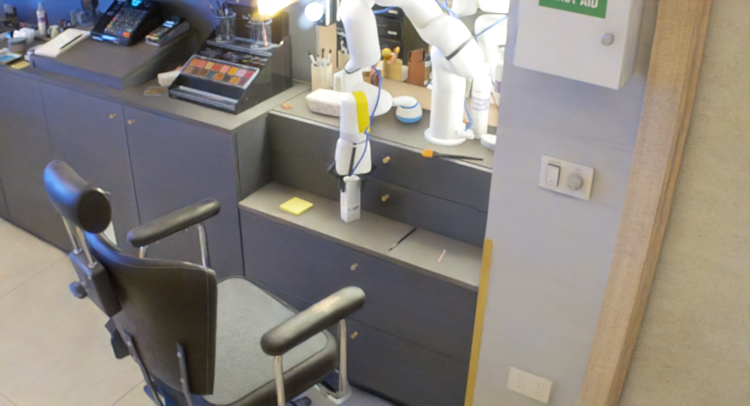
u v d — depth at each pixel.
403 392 2.387
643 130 1.454
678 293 1.670
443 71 2.114
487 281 1.850
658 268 1.671
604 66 1.319
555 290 1.756
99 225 1.471
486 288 1.862
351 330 2.383
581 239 1.658
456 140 2.204
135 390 2.517
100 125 2.617
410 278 2.150
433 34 1.957
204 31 2.771
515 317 1.856
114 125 2.571
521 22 1.366
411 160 2.184
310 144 2.361
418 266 2.111
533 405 1.955
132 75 2.554
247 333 2.019
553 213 1.668
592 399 1.823
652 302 1.718
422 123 2.332
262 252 2.441
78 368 2.595
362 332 2.360
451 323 2.145
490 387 2.007
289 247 2.361
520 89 1.575
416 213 2.262
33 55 2.756
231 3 2.551
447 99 2.135
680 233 1.604
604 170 1.554
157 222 2.080
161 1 2.821
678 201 1.574
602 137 1.524
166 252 2.736
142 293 1.557
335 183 2.379
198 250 2.623
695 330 1.686
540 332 1.835
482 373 2.000
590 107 1.509
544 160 1.611
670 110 1.405
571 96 1.520
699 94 1.446
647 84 1.407
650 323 1.745
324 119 2.342
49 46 2.773
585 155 1.563
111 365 2.621
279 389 1.749
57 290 2.999
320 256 2.305
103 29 2.756
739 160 1.458
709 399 1.744
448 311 2.130
